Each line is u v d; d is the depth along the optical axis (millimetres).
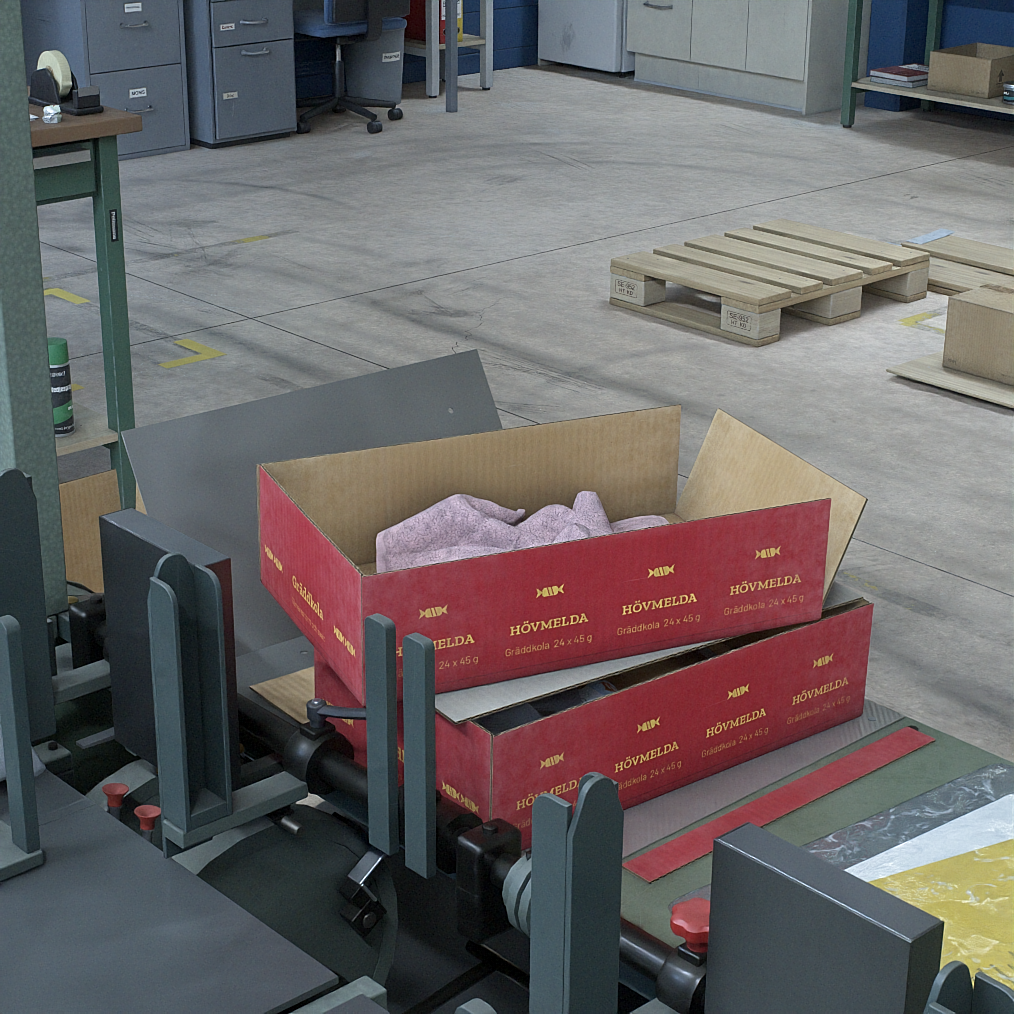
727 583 1603
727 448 1814
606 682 1712
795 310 6080
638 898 1474
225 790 1497
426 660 1378
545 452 1783
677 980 1279
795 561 1624
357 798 1522
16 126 1725
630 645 1585
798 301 5860
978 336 5427
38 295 1786
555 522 1755
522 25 10172
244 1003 1352
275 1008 1349
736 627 1623
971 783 1635
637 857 1522
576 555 1534
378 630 1408
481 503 1751
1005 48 8659
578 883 1155
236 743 1591
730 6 9250
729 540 1589
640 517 1824
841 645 1689
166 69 8106
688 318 5984
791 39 9034
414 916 2063
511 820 1511
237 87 8245
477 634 1522
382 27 8570
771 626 1638
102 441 4465
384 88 9168
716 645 1859
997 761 1670
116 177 4295
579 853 1148
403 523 1723
